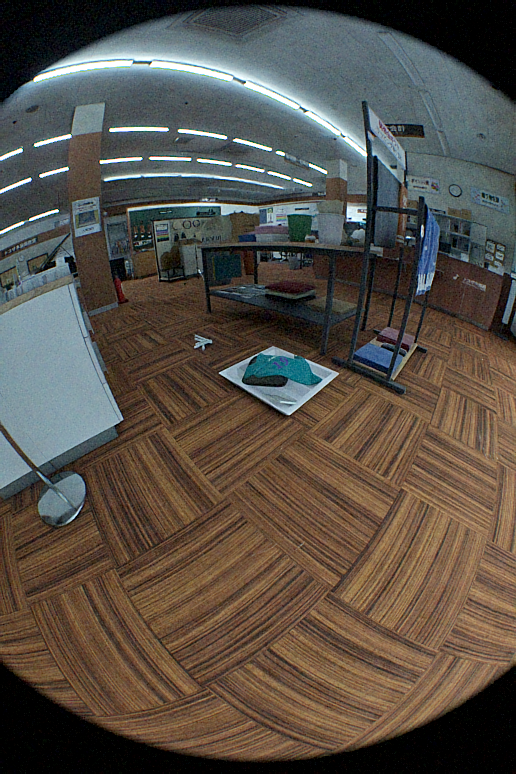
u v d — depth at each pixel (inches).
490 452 28.06
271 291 72.36
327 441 35.16
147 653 9.65
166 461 32.21
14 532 16.27
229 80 44.79
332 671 8.57
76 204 71.08
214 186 305.56
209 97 62.21
